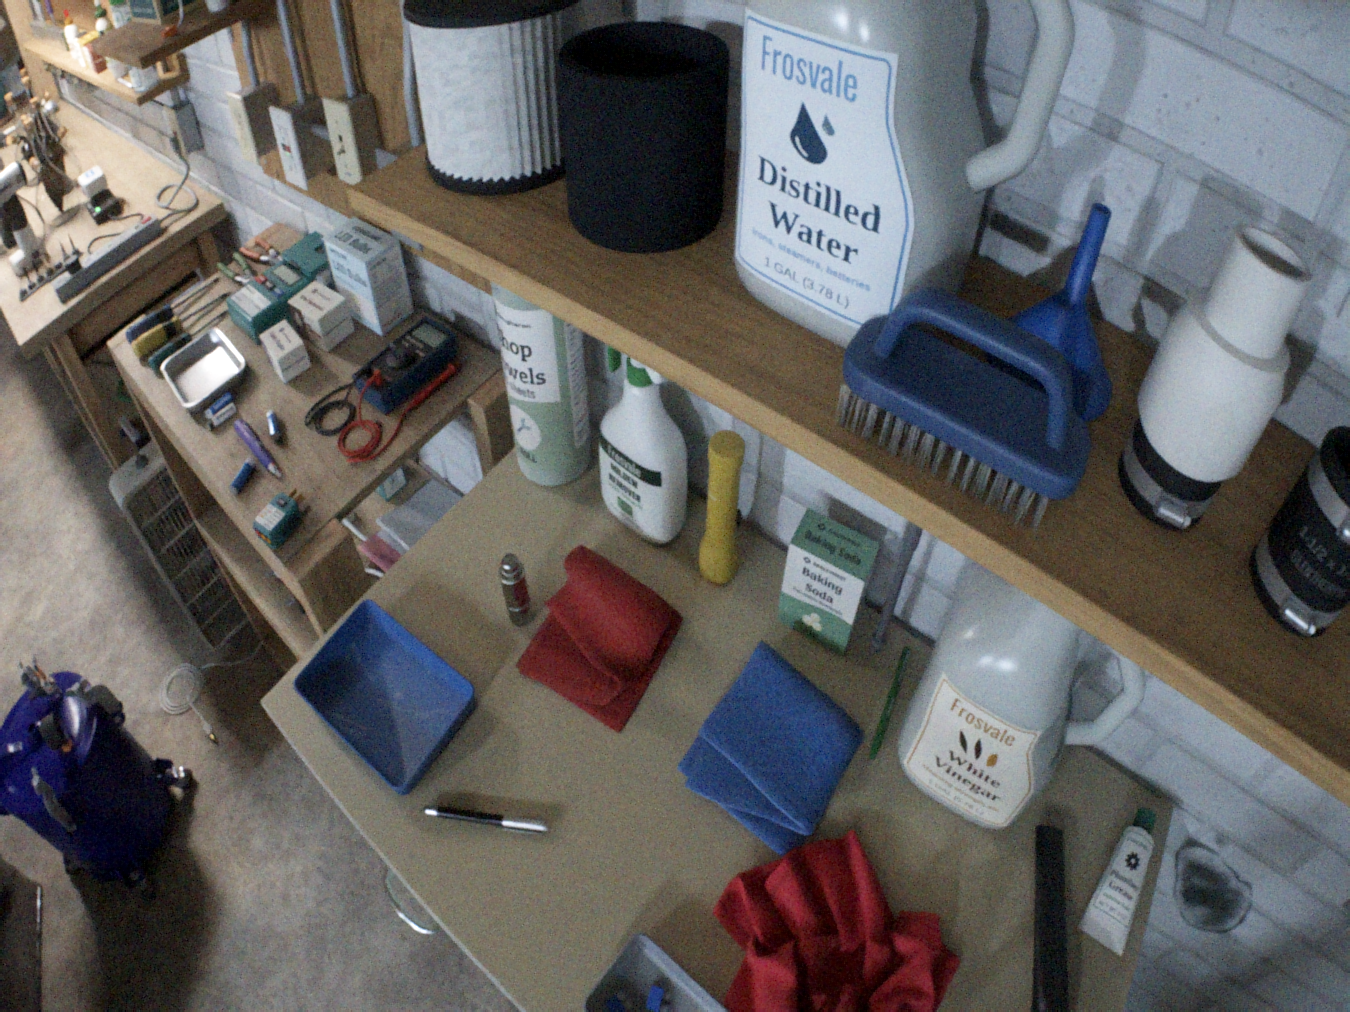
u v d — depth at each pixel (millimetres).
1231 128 384
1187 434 344
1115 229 476
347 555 889
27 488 2181
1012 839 688
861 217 404
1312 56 326
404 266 1164
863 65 355
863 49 350
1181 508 367
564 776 733
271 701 767
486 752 745
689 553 907
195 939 1371
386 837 684
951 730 631
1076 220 493
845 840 689
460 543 910
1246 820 643
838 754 719
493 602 859
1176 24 378
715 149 515
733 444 767
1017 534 383
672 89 461
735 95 630
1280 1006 727
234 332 1135
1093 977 598
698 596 869
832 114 381
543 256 538
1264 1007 748
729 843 694
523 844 688
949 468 412
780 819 689
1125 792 711
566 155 529
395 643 816
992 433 371
